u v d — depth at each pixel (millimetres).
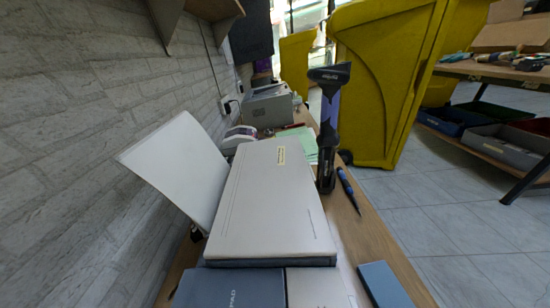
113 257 268
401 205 1067
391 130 1166
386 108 1103
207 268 243
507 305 624
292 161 365
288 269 214
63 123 224
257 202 286
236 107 1258
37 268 185
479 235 831
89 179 247
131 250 300
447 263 773
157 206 374
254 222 253
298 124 849
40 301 184
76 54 248
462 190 1049
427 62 886
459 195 1027
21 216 178
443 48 1517
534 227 800
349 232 347
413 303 231
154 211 364
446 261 780
